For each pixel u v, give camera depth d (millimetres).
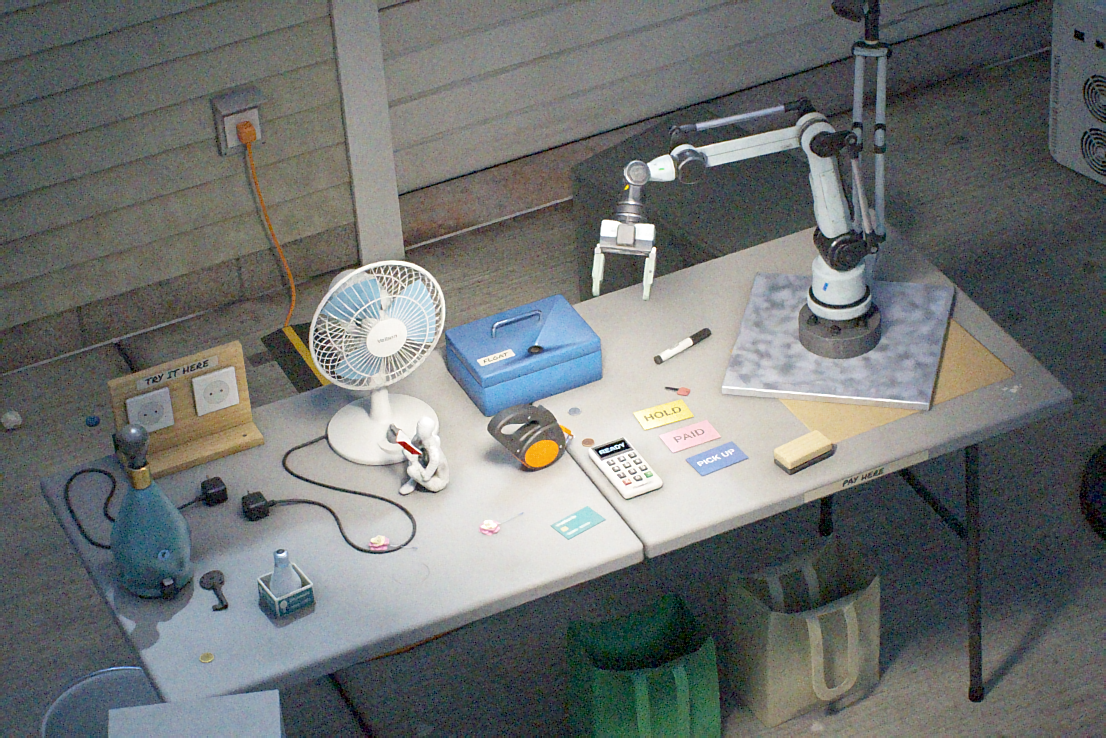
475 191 7901
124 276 7381
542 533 5570
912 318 5998
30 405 7277
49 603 6680
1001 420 5758
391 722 6298
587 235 7234
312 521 5644
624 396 5888
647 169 5609
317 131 7406
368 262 7628
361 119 7402
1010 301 7347
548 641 6467
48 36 6962
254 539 5613
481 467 5740
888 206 7714
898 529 6687
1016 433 6932
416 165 7864
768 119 8087
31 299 7304
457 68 7766
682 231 6915
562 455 5752
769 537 6695
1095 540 6611
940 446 5721
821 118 5680
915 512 6730
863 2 5953
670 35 7998
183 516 5494
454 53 7739
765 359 5922
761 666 6131
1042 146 7890
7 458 7115
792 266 6204
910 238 7592
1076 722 6160
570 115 7992
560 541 5548
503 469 5730
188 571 5522
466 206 7847
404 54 7681
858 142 5913
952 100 8101
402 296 5605
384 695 6366
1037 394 5804
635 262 7128
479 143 7914
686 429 5787
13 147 7066
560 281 7545
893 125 8021
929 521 6701
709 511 5588
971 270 7463
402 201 7887
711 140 7217
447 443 5806
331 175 7486
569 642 6056
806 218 6923
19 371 7393
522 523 5597
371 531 5608
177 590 5476
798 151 7950
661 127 7279
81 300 7359
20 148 7075
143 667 5375
